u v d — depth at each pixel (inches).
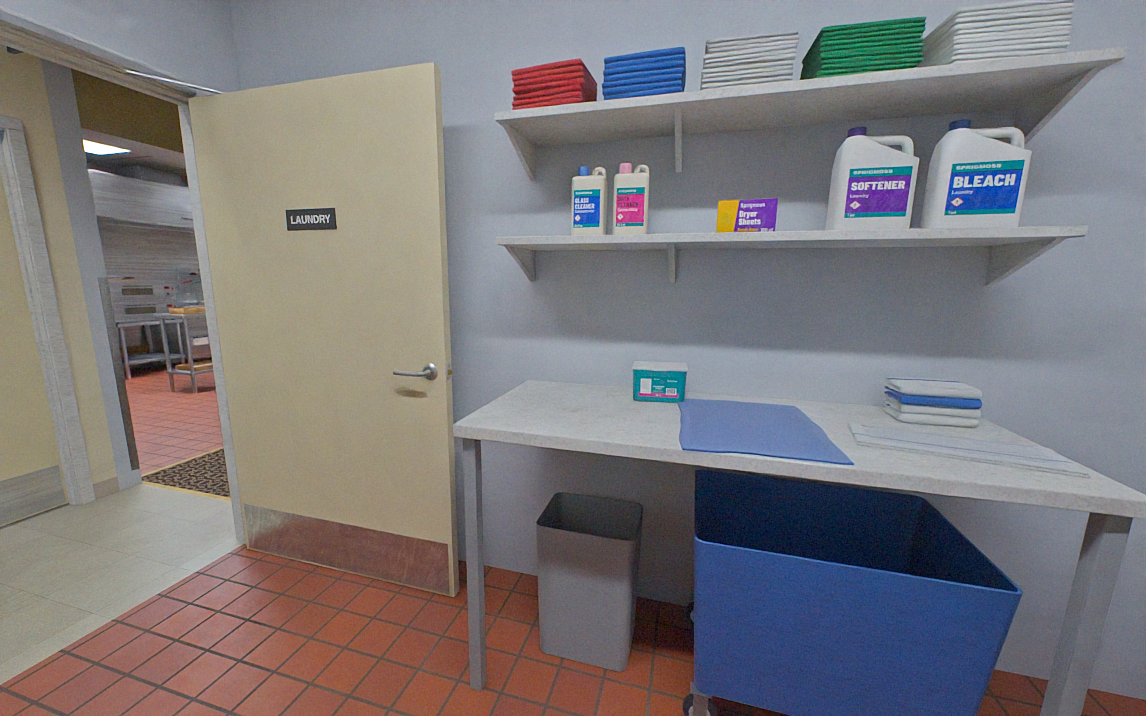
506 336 73.17
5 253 91.04
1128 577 55.05
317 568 80.93
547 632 62.00
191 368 198.49
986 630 41.30
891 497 58.94
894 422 52.58
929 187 48.97
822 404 60.10
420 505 72.10
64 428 99.22
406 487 72.29
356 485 75.28
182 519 96.88
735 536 65.23
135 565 81.29
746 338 62.79
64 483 101.90
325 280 69.87
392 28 69.64
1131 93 47.68
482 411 55.40
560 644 61.77
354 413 72.75
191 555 84.37
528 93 56.35
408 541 74.05
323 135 65.51
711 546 47.12
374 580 77.86
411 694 56.53
